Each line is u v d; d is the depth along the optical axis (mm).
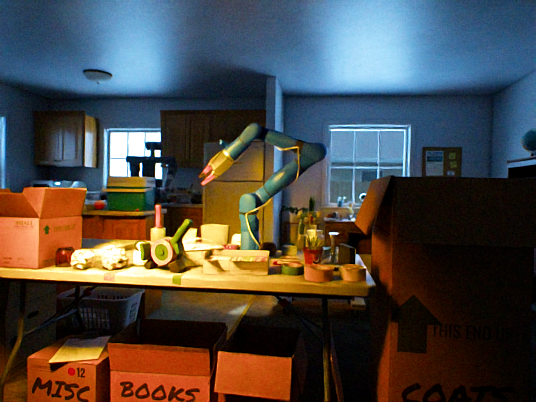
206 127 4925
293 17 2800
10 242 1575
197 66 3954
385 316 1558
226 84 4602
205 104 5258
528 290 1392
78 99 5481
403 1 2535
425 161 4909
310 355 2446
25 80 4605
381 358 1630
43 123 5201
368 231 1467
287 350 1950
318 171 5087
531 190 1367
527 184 1373
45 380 1781
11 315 2053
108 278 1505
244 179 4415
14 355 1711
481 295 1411
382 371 1598
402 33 3040
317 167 5088
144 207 3083
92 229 3119
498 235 1340
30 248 1562
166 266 1622
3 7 2735
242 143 1739
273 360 1611
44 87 4912
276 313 3266
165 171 5319
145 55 3659
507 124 4413
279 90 4568
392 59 3632
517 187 1375
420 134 4923
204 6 2659
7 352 2032
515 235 1334
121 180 3072
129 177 3069
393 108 4959
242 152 1773
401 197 1412
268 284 1429
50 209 1605
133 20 2903
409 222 1385
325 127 5051
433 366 1436
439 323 1430
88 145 5227
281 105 4814
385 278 1575
